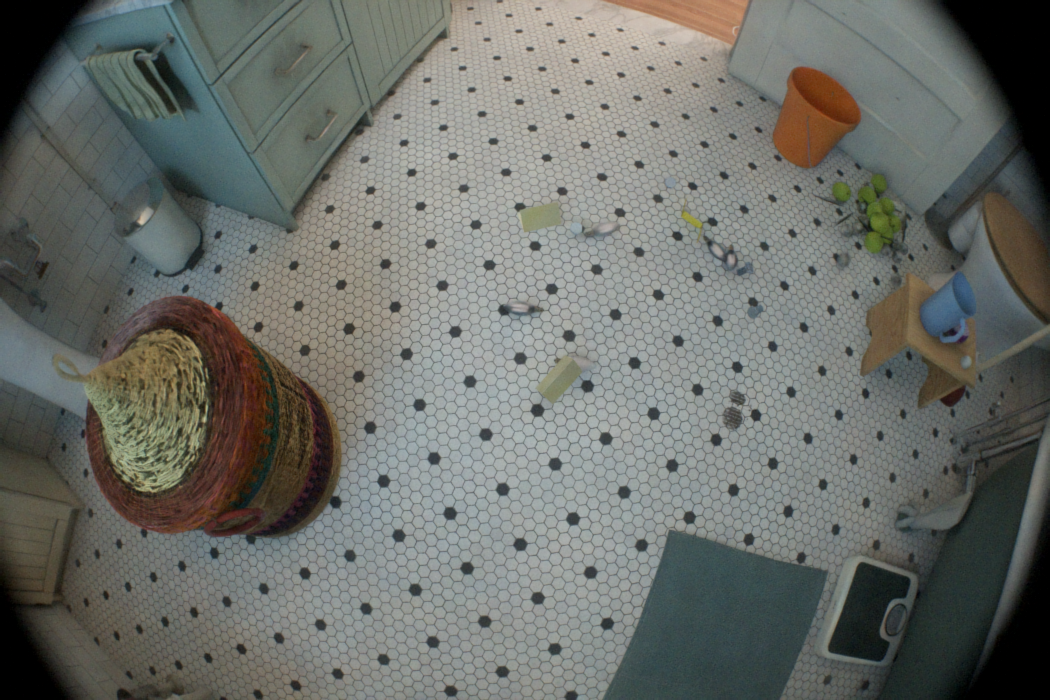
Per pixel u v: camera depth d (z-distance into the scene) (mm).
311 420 968
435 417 1152
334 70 1092
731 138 1412
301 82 1005
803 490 1081
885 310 1108
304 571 1040
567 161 1370
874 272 1268
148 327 717
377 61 1249
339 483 1105
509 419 1149
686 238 1291
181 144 1041
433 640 995
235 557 1043
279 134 1034
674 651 971
